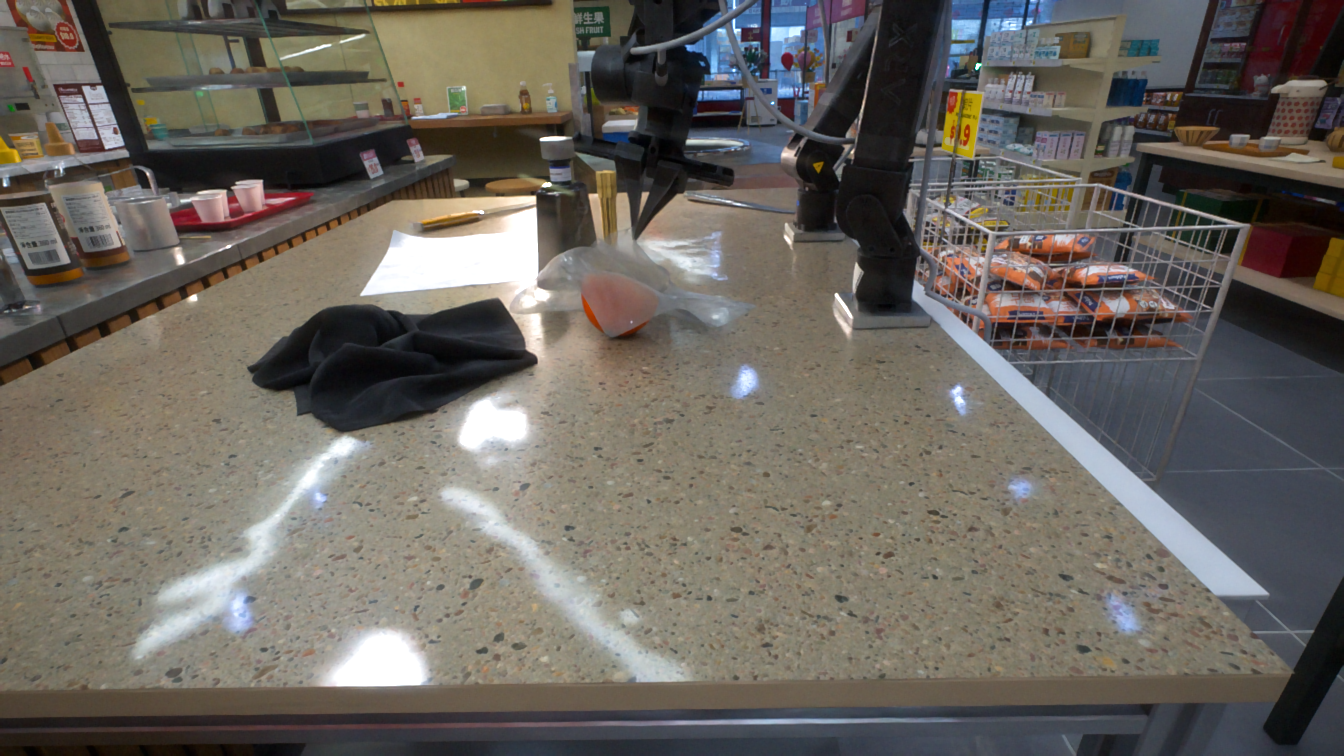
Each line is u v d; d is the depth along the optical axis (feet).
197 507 1.404
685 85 1.982
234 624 1.098
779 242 3.308
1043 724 1.045
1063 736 4.015
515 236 3.616
